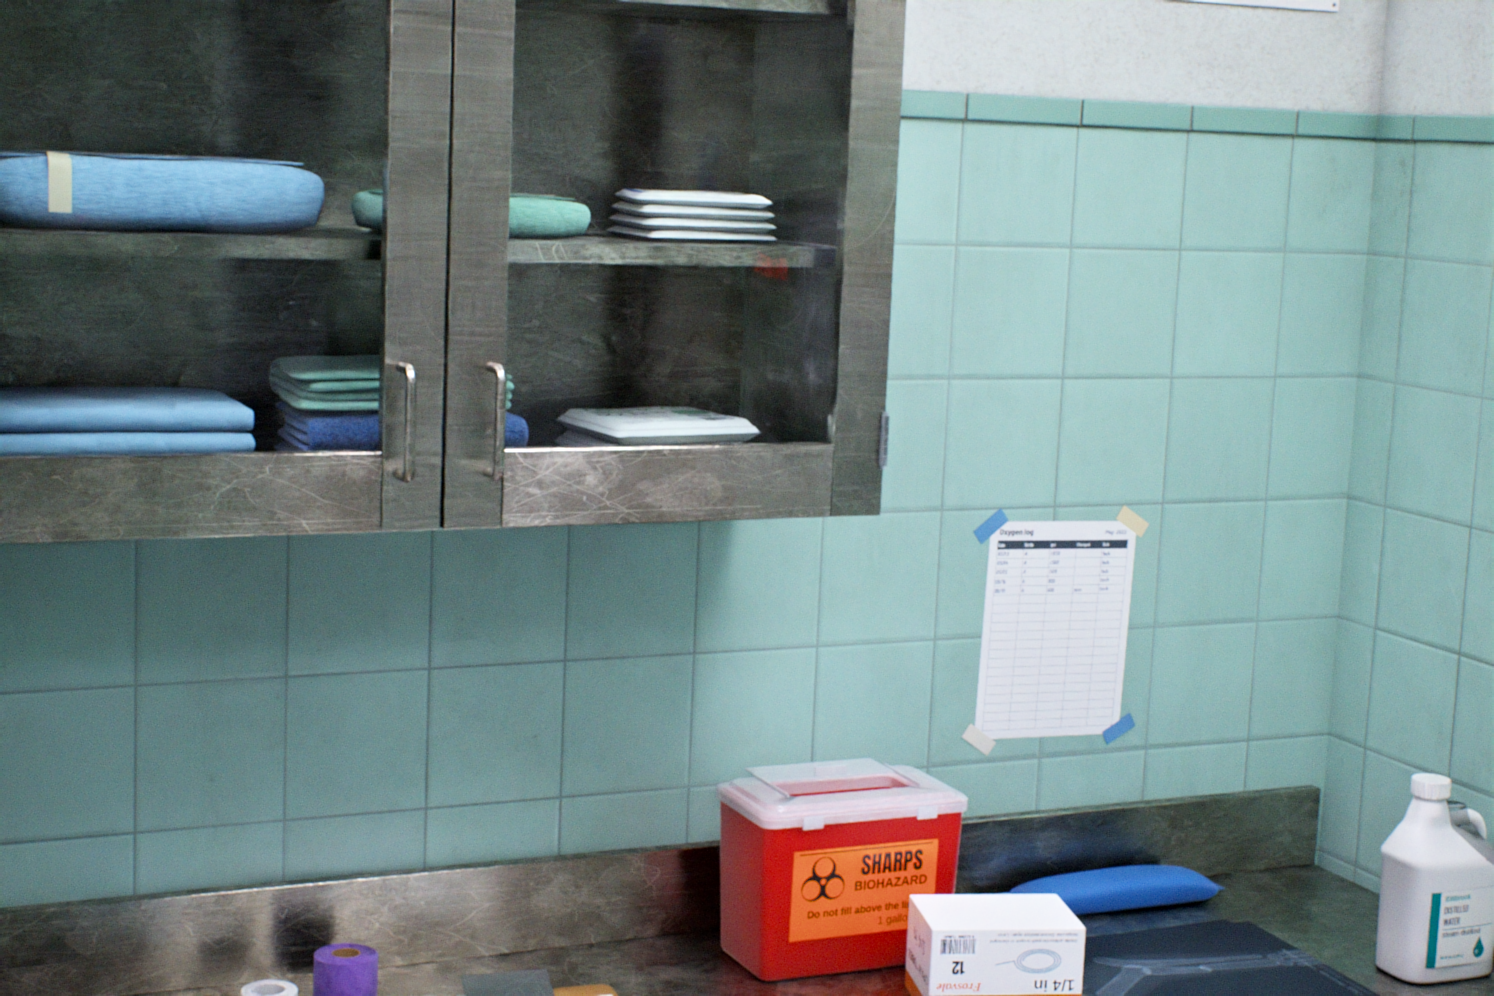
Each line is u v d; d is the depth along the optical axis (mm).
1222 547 2916
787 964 2526
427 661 2508
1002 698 2815
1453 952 2607
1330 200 2905
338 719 2477
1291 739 3006
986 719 2810
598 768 2610
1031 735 2840
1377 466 2931
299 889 2466
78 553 2340
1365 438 2950
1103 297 2790
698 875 2659
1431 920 2590
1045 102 2711
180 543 2380
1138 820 2901
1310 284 2912
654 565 2601
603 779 2615
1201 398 2870
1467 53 2770
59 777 2366
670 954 2597
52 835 2371
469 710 2537
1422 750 2869
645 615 2606
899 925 2576
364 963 2391
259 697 2438
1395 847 2607
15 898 2366
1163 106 2778
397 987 2464
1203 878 2854
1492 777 2761
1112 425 2822
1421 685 2868
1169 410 2853
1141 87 2768
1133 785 2914
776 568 2664
